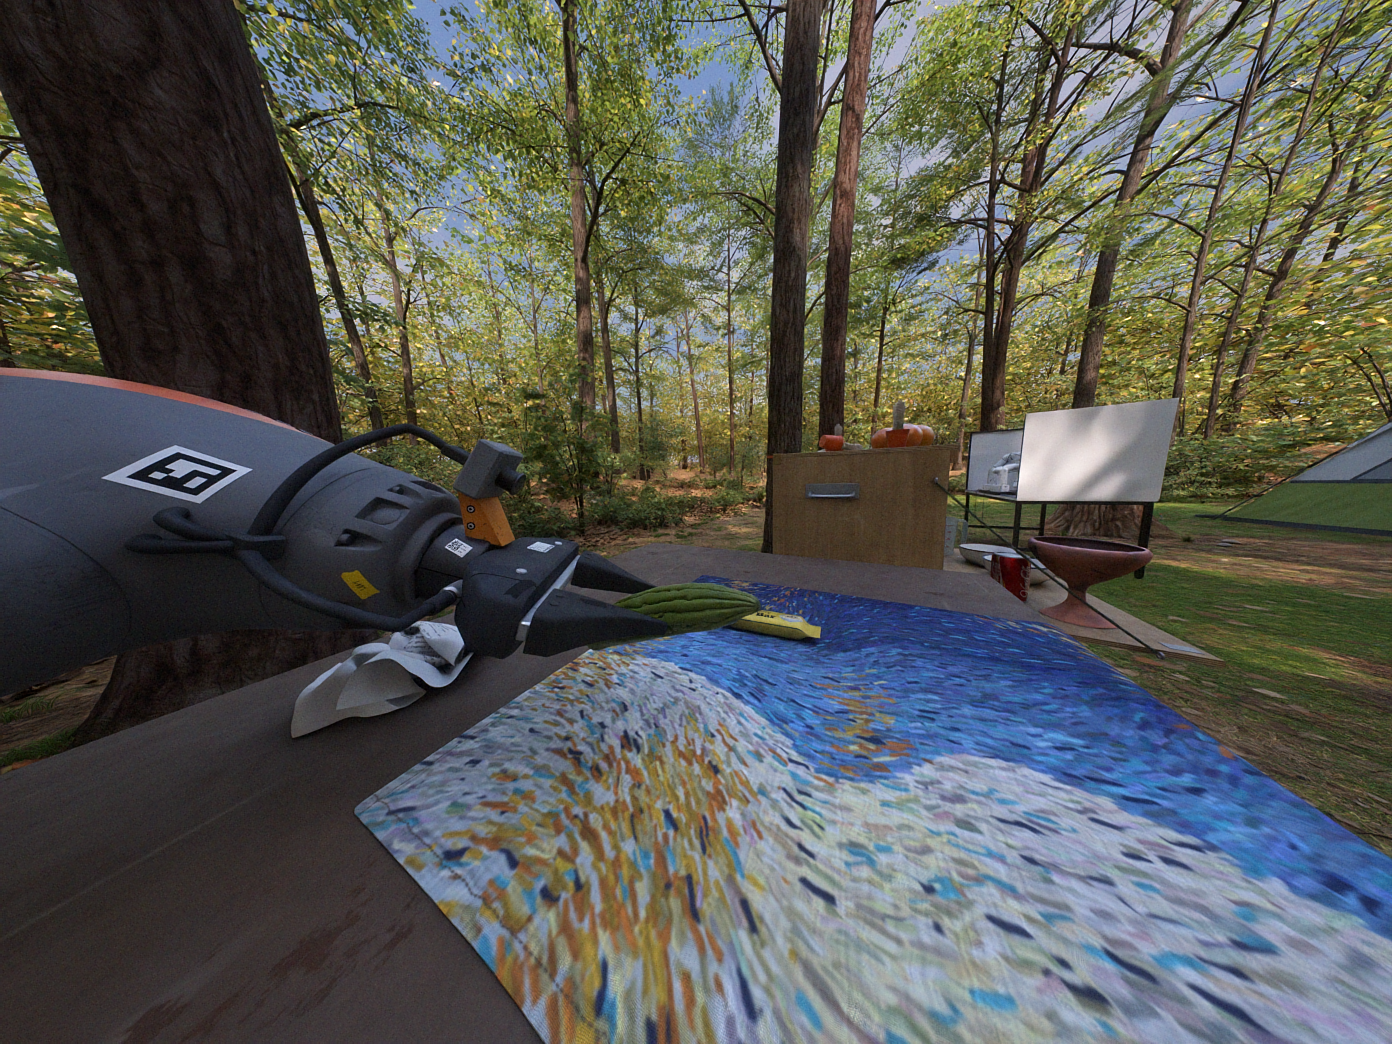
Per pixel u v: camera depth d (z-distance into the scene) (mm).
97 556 140
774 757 218
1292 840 189
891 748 225
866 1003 126
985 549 1198
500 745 235
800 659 330
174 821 209
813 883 155
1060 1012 129
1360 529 4870
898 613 432
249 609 163
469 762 223
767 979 130
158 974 151
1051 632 378
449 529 207
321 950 148
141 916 170
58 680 1971
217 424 173
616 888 155
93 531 140
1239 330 10003
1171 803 200
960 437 23208
